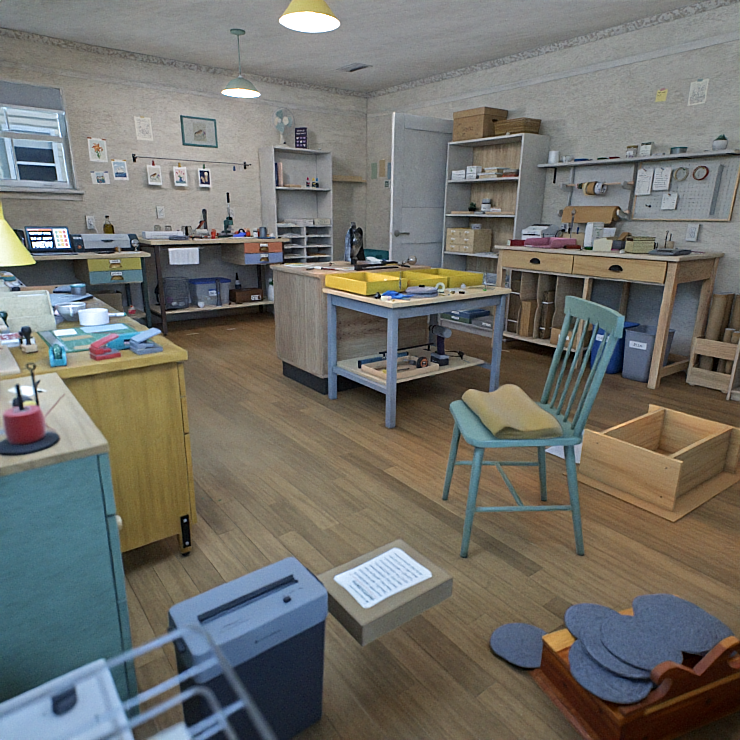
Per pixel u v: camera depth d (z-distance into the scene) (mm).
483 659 1526
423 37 4485
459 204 5575
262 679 1190
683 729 1327
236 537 2066
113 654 1189
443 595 1447
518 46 4725
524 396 2094
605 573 1892
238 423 3148
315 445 2866
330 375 3510
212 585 1807
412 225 5472
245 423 3149
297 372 3886
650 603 1511
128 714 1246
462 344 5048
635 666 1292
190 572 1870
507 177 4836
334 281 3266
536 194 4908
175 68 5368
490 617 1680
